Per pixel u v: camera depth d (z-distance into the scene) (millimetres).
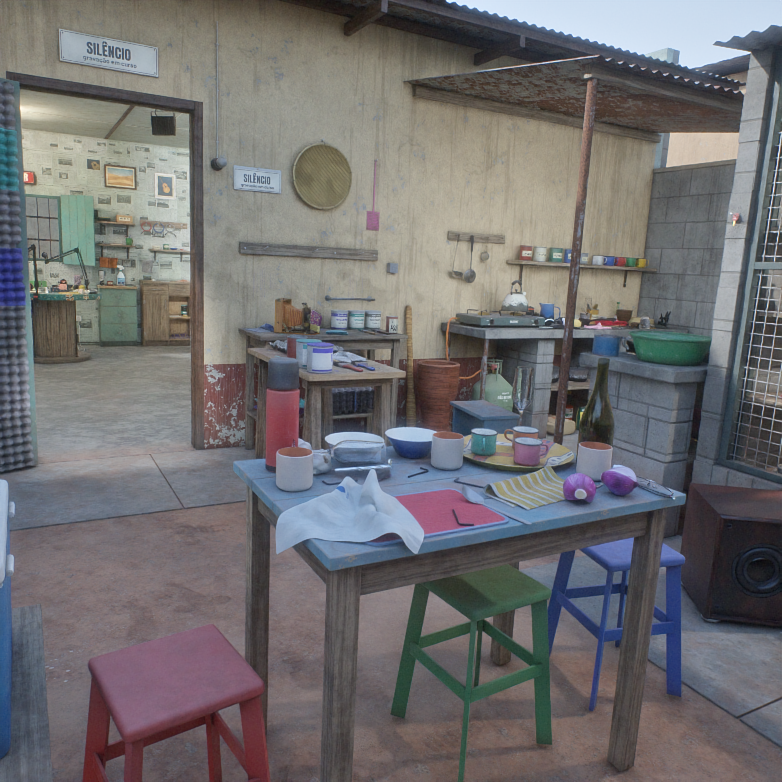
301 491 1455
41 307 7238
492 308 5208
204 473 3841
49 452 4089
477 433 1784
